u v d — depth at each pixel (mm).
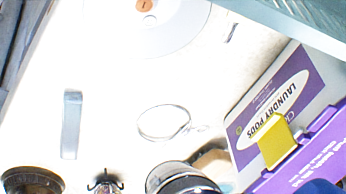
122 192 572
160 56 394
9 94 461
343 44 331
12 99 431
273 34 445
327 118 350
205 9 376
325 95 369
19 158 486
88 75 426
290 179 399
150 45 394
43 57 401
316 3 412
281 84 434
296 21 304
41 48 395
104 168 524
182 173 279
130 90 449
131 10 381
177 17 392
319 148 374
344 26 415
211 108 494
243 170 428
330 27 371
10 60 758
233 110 495
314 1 413
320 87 379
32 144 474
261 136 405
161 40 395
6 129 451
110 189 512
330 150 382
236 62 457
